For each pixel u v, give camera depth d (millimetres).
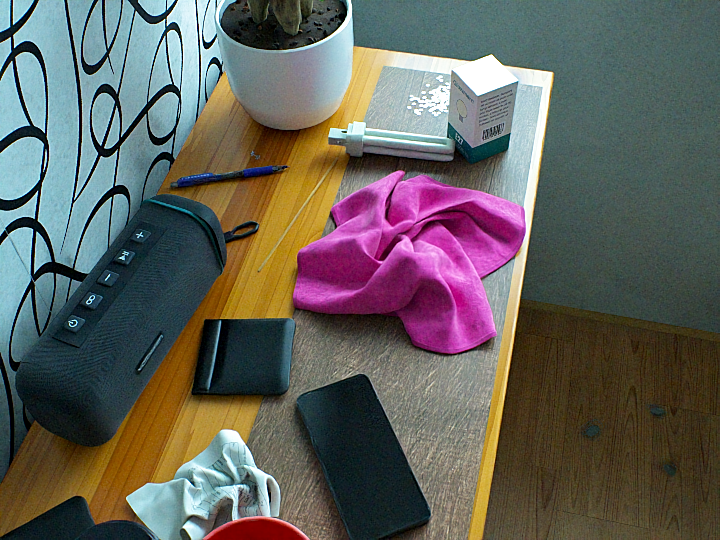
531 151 994
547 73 1091
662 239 1762
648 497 1711
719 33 1355
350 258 857
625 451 1779
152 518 717
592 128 1577
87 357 709
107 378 718
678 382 1883
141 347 757
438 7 1452
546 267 1926
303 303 850
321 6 970
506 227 898
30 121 750
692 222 1702
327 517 714
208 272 840
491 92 906
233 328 833
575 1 1377
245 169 978
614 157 1619
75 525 707
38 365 702
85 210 877
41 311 825
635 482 1733
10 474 749
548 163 1674
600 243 1818
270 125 1007
